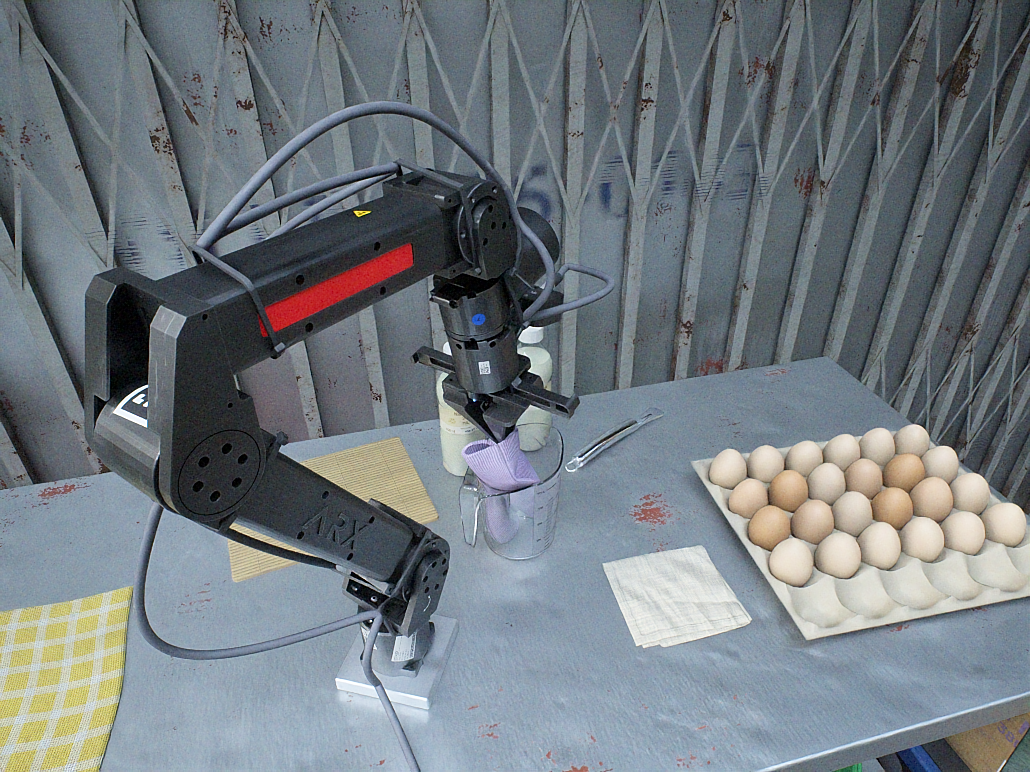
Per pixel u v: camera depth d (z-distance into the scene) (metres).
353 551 0.509
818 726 0.598
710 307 1.206
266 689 0.635
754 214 1.106
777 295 1.229
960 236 1.235
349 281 0.424
